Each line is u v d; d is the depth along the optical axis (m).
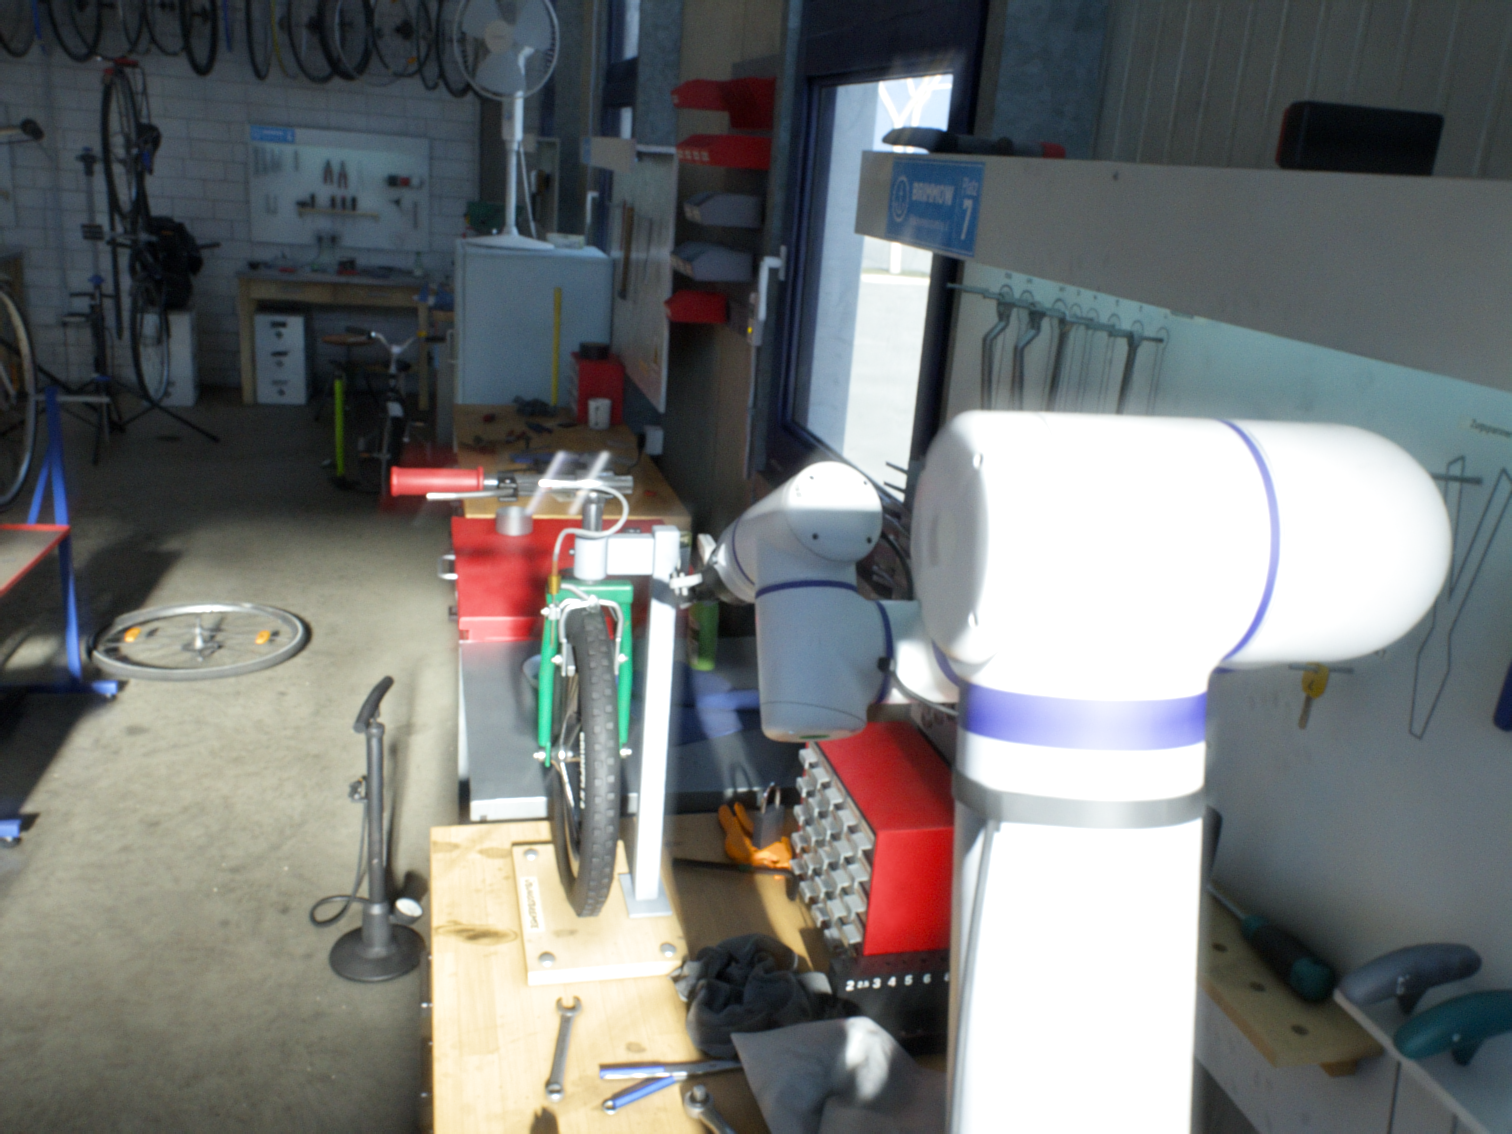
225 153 8.526
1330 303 0.847
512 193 4.975
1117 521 0.631
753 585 1.307
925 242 1.525
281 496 6.502
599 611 1.571
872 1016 1.546
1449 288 0.749
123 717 4.021
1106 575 0.632
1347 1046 0.954
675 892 1.781
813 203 2.622
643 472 3.982
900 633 1.221
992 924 0.670
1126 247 1.091
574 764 1.766
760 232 3.285
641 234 4.247
